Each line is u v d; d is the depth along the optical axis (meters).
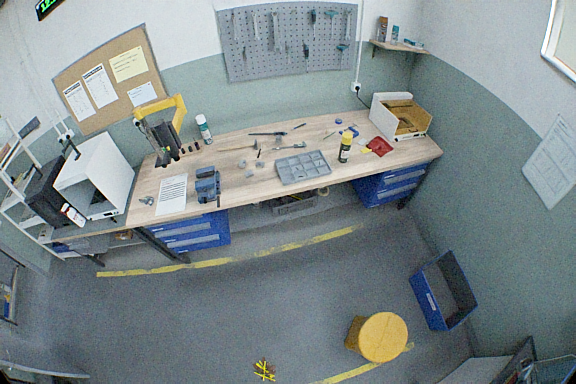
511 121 0.689
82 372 0.681
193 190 1.182
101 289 1.440
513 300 0.660
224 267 1.715
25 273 1.216
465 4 0.644
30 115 0.686
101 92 0.936
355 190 1.960
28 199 0.710
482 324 0.903
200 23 0.897
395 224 1.898
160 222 1.094
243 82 1.278
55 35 0.471
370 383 0.978
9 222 0.811
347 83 1.463
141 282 1.565
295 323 1.384
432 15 0.957
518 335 0.502
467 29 0.743
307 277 1.637
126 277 1.579
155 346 1.169
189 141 1.506
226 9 0.862
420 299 1.329
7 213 0.799
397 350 0.878
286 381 1.061
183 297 1.511
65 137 1.003
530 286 0.543
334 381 1.034
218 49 1.057
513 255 0.739
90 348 0.952
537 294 0.465
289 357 1.198
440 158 1.417
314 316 1.414
